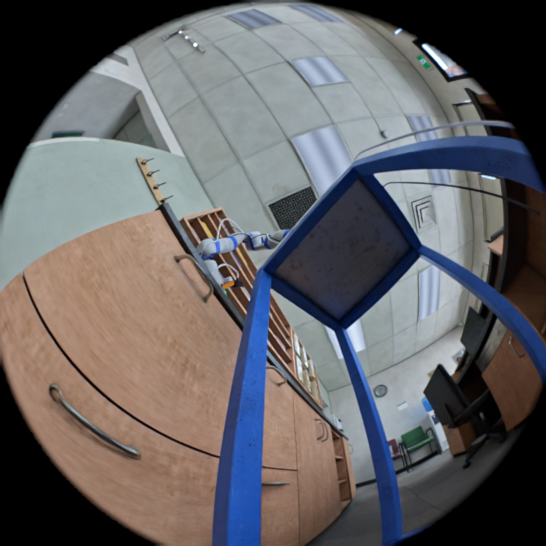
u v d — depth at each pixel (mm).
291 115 1417
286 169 1757
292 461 413
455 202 1716
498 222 1125
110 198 572
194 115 1339
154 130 1130
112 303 195
